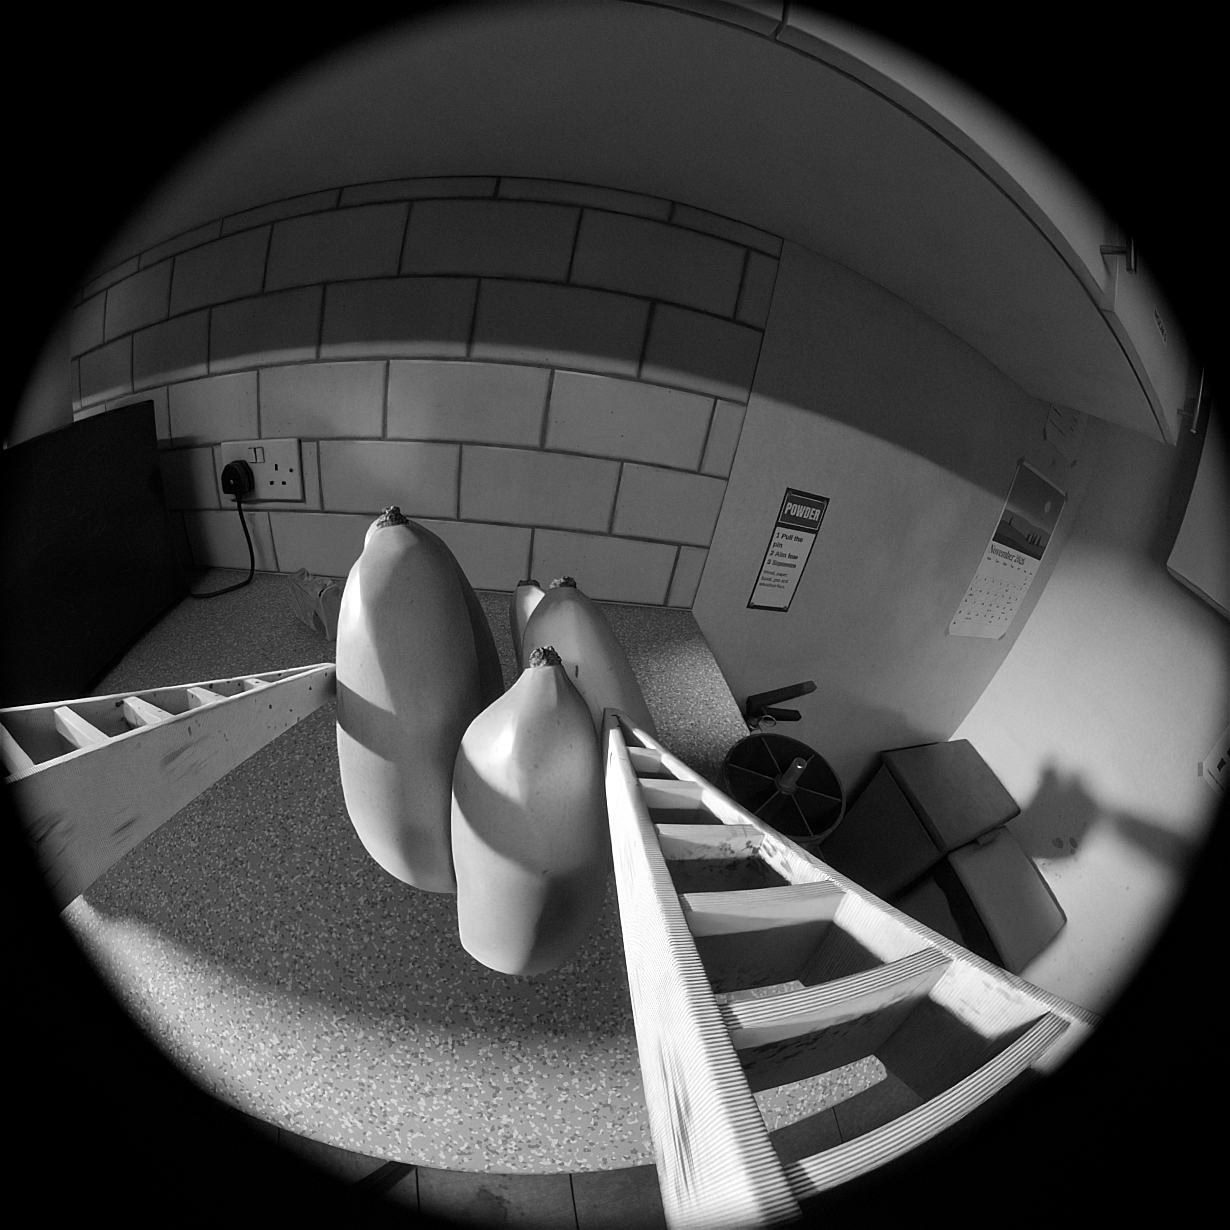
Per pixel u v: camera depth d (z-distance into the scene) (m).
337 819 0.242
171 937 0.108
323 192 0.245
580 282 0.372
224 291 0.274
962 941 0.516
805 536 0.579
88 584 0.208
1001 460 0.535
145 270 0.194
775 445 0.503
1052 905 0.456
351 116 0.128
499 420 0.448
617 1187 0.292
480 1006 0.162
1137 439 0.403
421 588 0.097
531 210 0.317
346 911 0.188
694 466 0.506
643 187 0.301
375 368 0.388
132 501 0.264
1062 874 0.503
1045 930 0.408
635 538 0.553
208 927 0.131
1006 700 0.830
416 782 0.091
